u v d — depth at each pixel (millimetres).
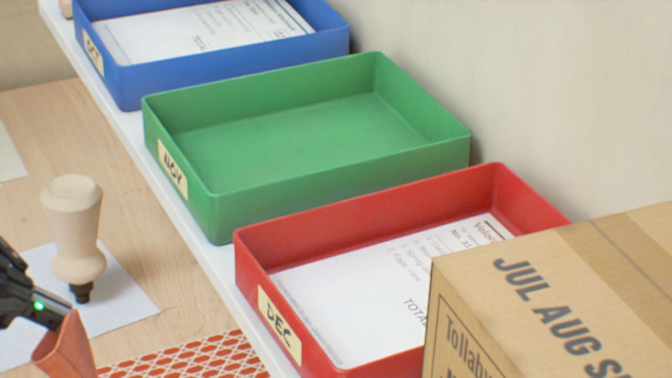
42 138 1843
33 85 2008
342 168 962
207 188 1012
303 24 1246
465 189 972
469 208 986
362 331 853
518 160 980
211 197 921
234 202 930
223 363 1419
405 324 861
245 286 880
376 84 1153
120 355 1429
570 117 899
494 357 611
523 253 666
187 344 1446
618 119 845
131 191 1727
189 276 1562
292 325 808
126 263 1582
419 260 927
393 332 854
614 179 865
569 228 688
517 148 977
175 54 1180
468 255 662
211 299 1524
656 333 612
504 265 656
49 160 1791
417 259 928
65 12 1276
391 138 1091
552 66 905
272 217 956
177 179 990
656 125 808
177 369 1408
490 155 1019
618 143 852
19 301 932
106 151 1817
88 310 1496
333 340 844
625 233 685
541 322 617
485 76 998
